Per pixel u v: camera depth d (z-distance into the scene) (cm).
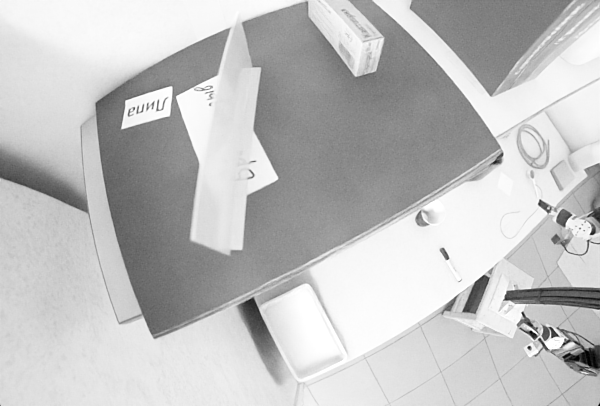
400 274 87.6
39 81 18.0
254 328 91.9
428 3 25.0
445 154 20.3
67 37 16.5
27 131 21.0
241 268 18.3
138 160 20.7
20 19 14.3
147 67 24.5
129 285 20.3
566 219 65.5
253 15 25.3
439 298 84.9
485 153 20.3
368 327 83.3
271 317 84.6
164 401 26.8
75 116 23.5
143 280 18.1
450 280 86.3
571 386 142.7
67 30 16.1
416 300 85.1
